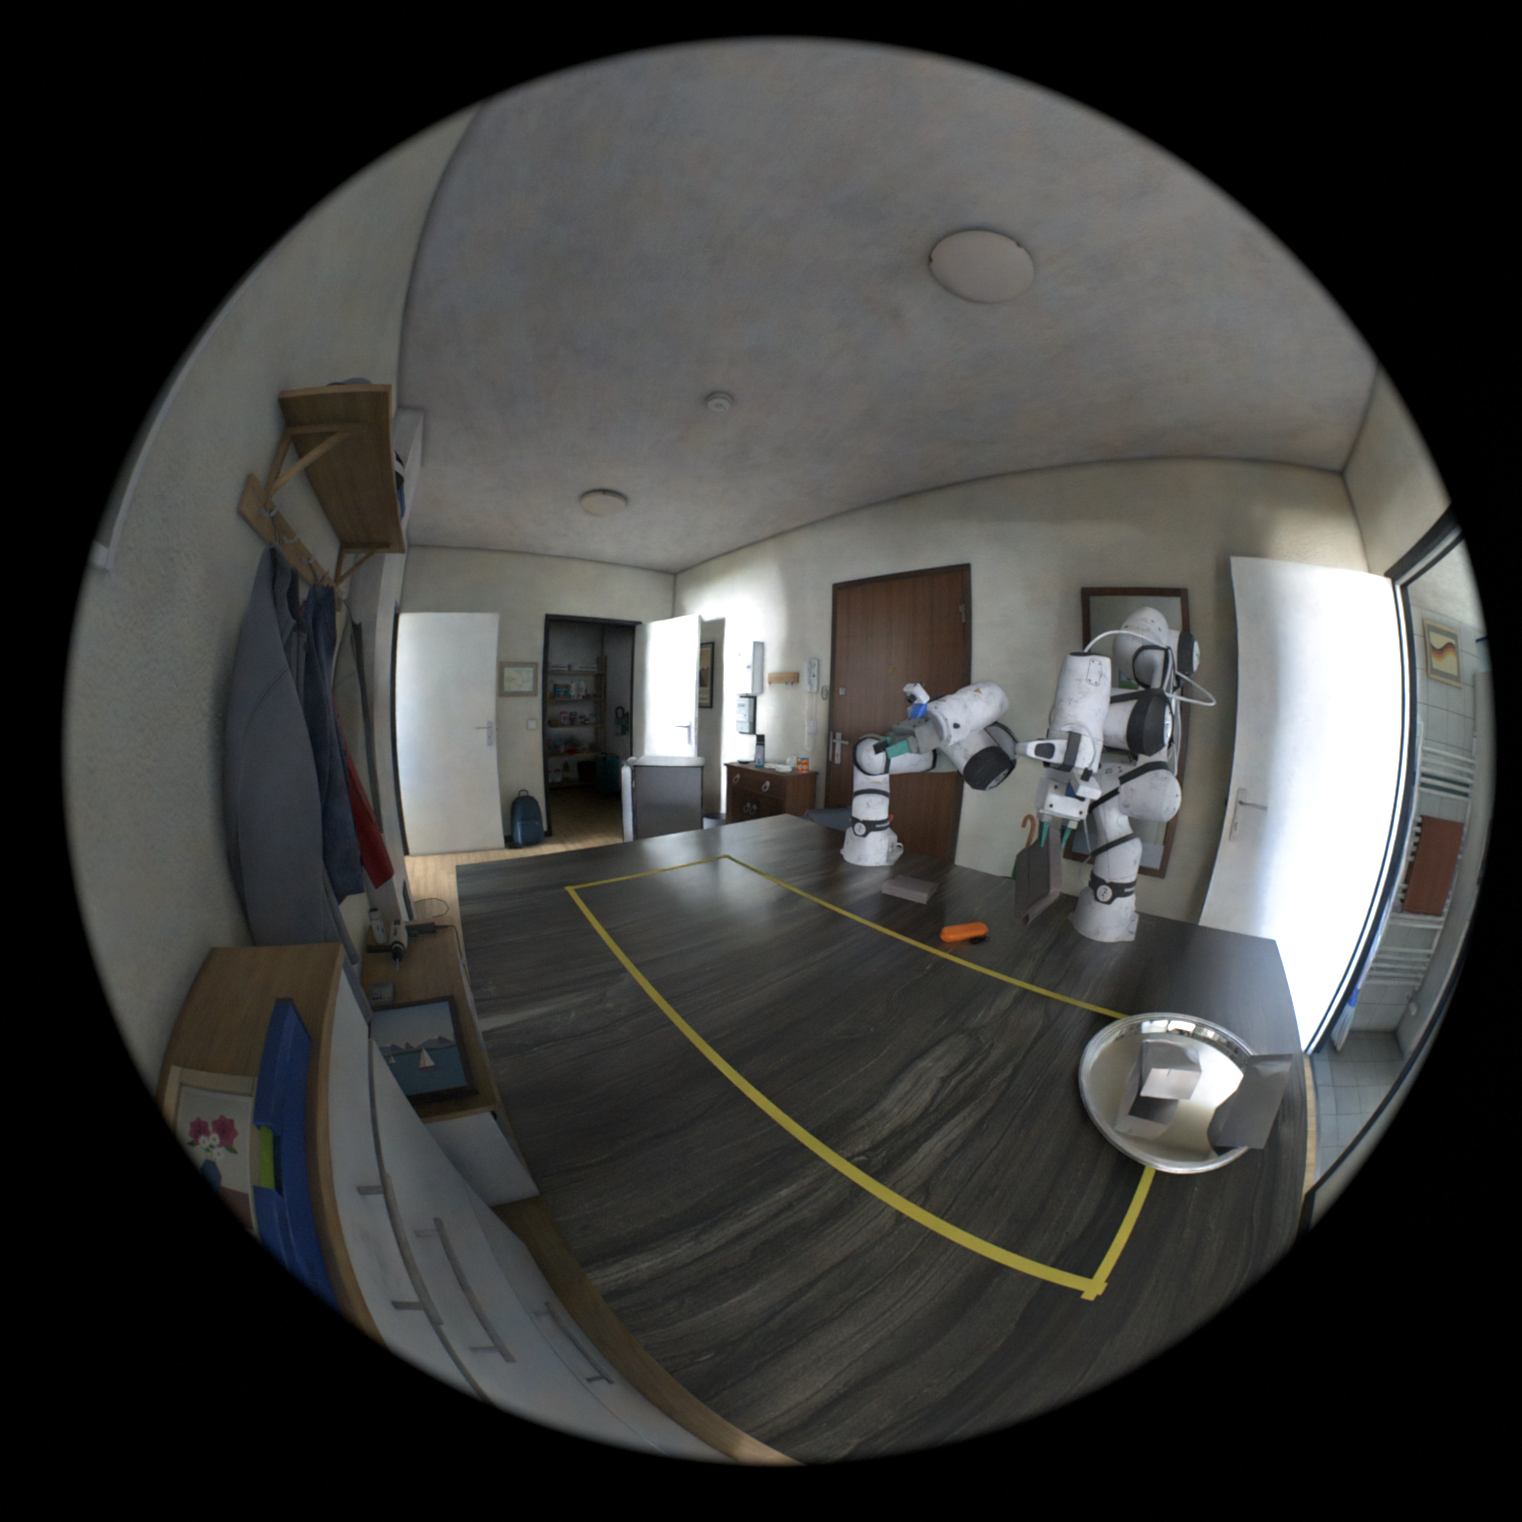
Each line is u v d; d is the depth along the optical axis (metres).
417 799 2.815
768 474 2.207
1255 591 0.910
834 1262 0.208
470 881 0.967
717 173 0.361
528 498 2.254
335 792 0.657
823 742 2.997
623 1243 0.211
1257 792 0.978
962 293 0.702
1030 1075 0.437
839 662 2.829
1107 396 1.003
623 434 1.701
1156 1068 0.316
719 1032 0.573
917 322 0.931
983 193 0.326
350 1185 0.094
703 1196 0.289
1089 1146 0.284
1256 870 0.958
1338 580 0.562
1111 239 0.295
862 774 1.346
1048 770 0.578
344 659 0.936
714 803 4.005
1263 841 0.945
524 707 3.504
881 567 2.548
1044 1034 0.515
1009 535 1.930
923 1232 0.232
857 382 1.327
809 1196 0.295
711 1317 0.138
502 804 3.439
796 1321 0.138
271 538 0.366
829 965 0.770
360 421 0.391
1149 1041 0.395
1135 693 0.524
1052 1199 0.228
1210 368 0.551
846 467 2.077
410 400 0.987
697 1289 0.170
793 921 0.946
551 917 0.864
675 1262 0.200
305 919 0.387
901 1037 0.560
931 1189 0.288
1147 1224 0.132
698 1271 0.192
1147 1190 0.178
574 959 0.720
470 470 1.738
